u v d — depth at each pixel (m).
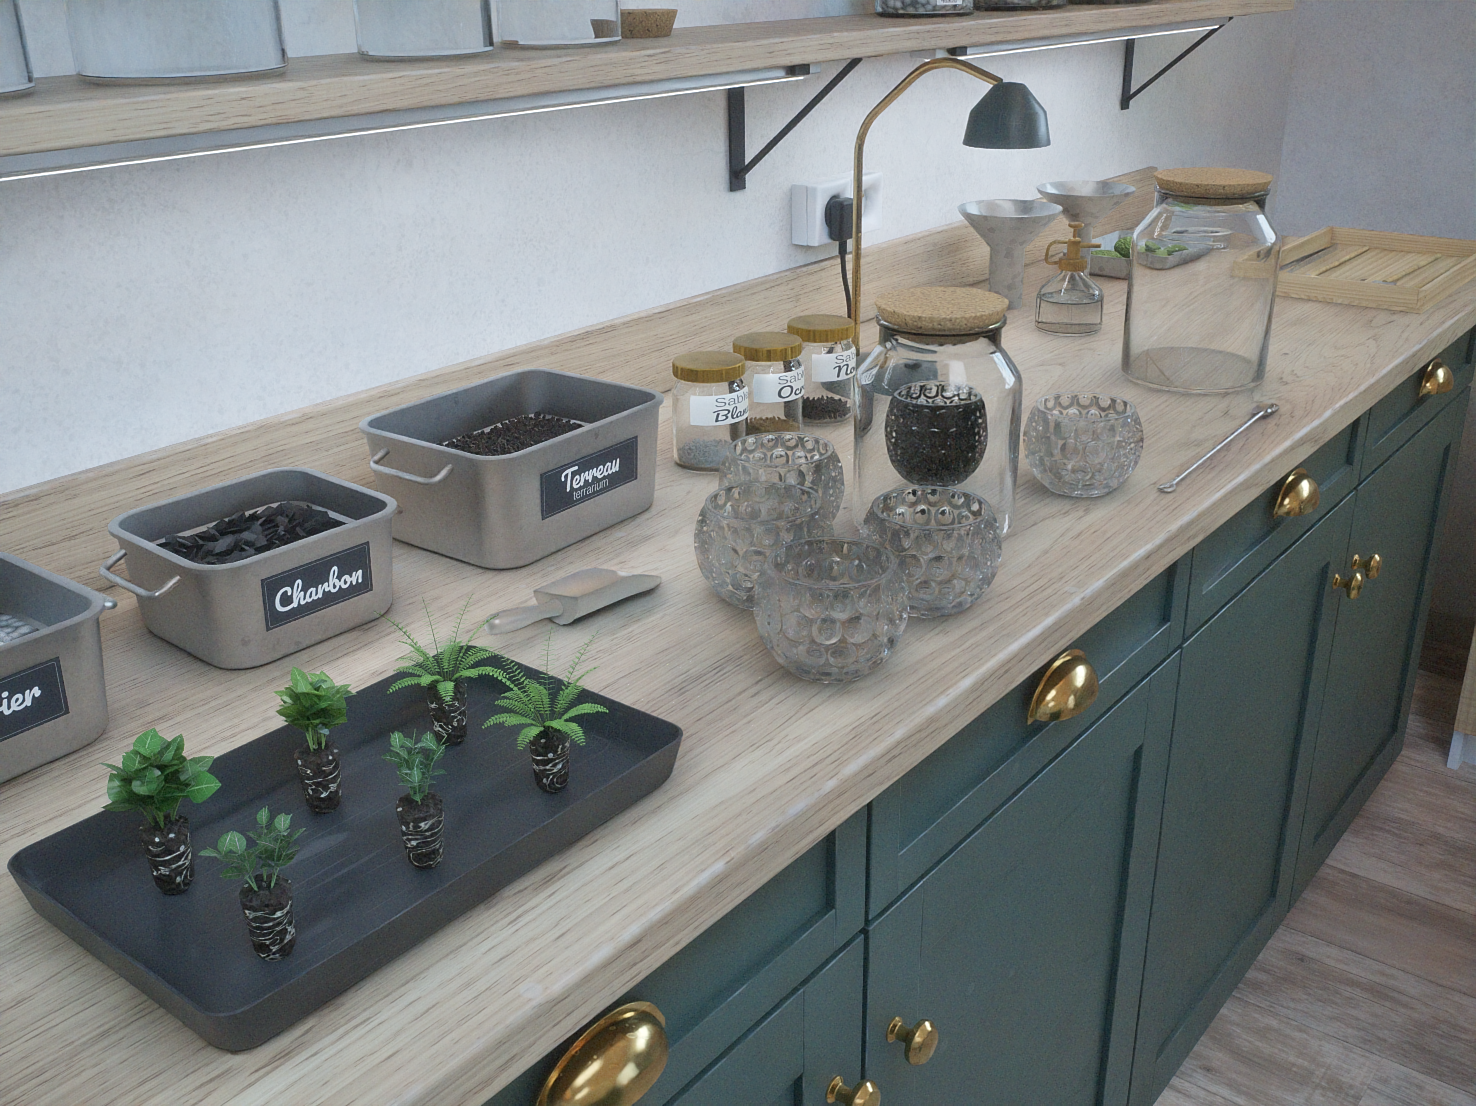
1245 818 1.727
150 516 0.992
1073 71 2.095
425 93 0.947
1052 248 2.135
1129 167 2.323
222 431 1.115
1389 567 2.030
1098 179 2.243
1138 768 1.353
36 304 0.987
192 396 1.097
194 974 0.651
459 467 1.051
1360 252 2.089
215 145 0.864
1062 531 1.136
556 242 1.361
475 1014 0.628
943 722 0.892
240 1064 0.602
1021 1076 1.314
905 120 1.779
